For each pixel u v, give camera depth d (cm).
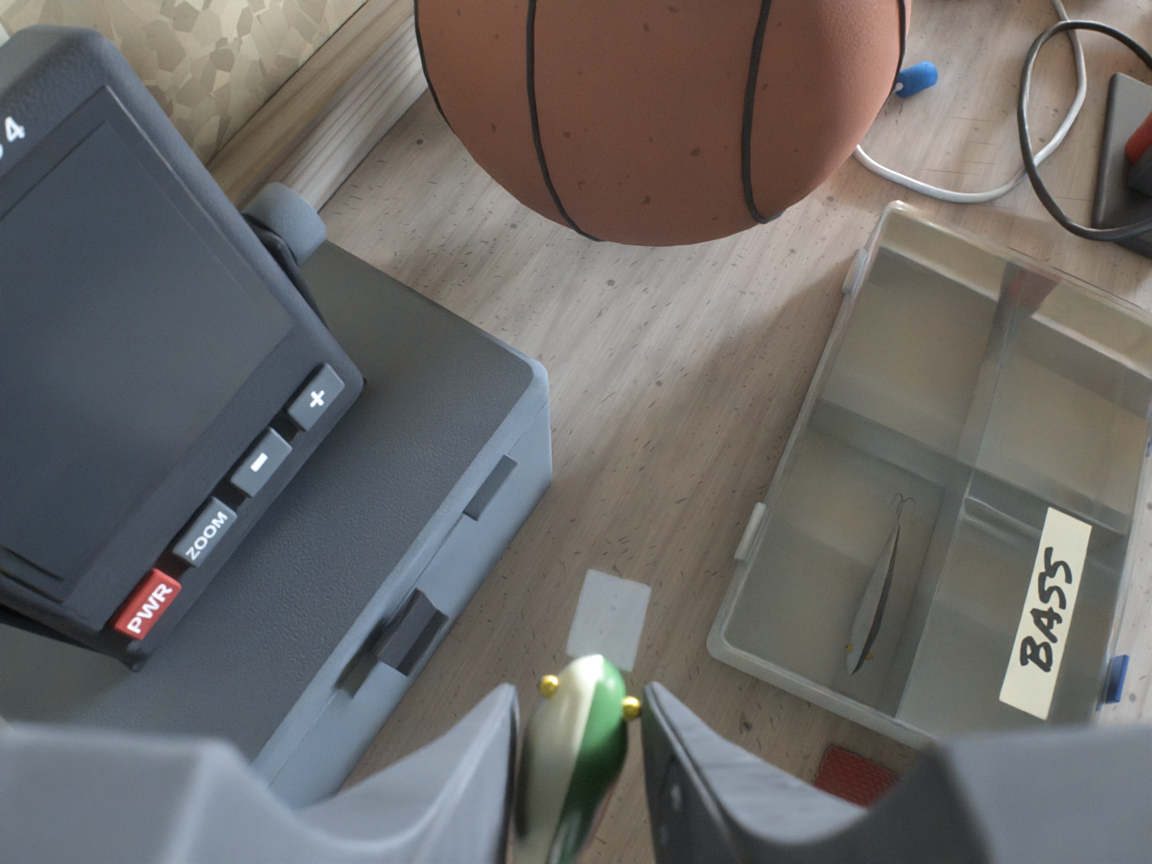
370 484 28.4
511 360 30.5
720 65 28.3
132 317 18.3
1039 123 53.4
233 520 23.0
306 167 45.1
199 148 41.1
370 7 47.2
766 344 45.3
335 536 27.6
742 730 37.1
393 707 36.1
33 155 15.1
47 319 16.6
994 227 49.4
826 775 35.6
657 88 28.8
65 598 19.3
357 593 26.8
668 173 31.9
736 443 42.9
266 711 25.2
